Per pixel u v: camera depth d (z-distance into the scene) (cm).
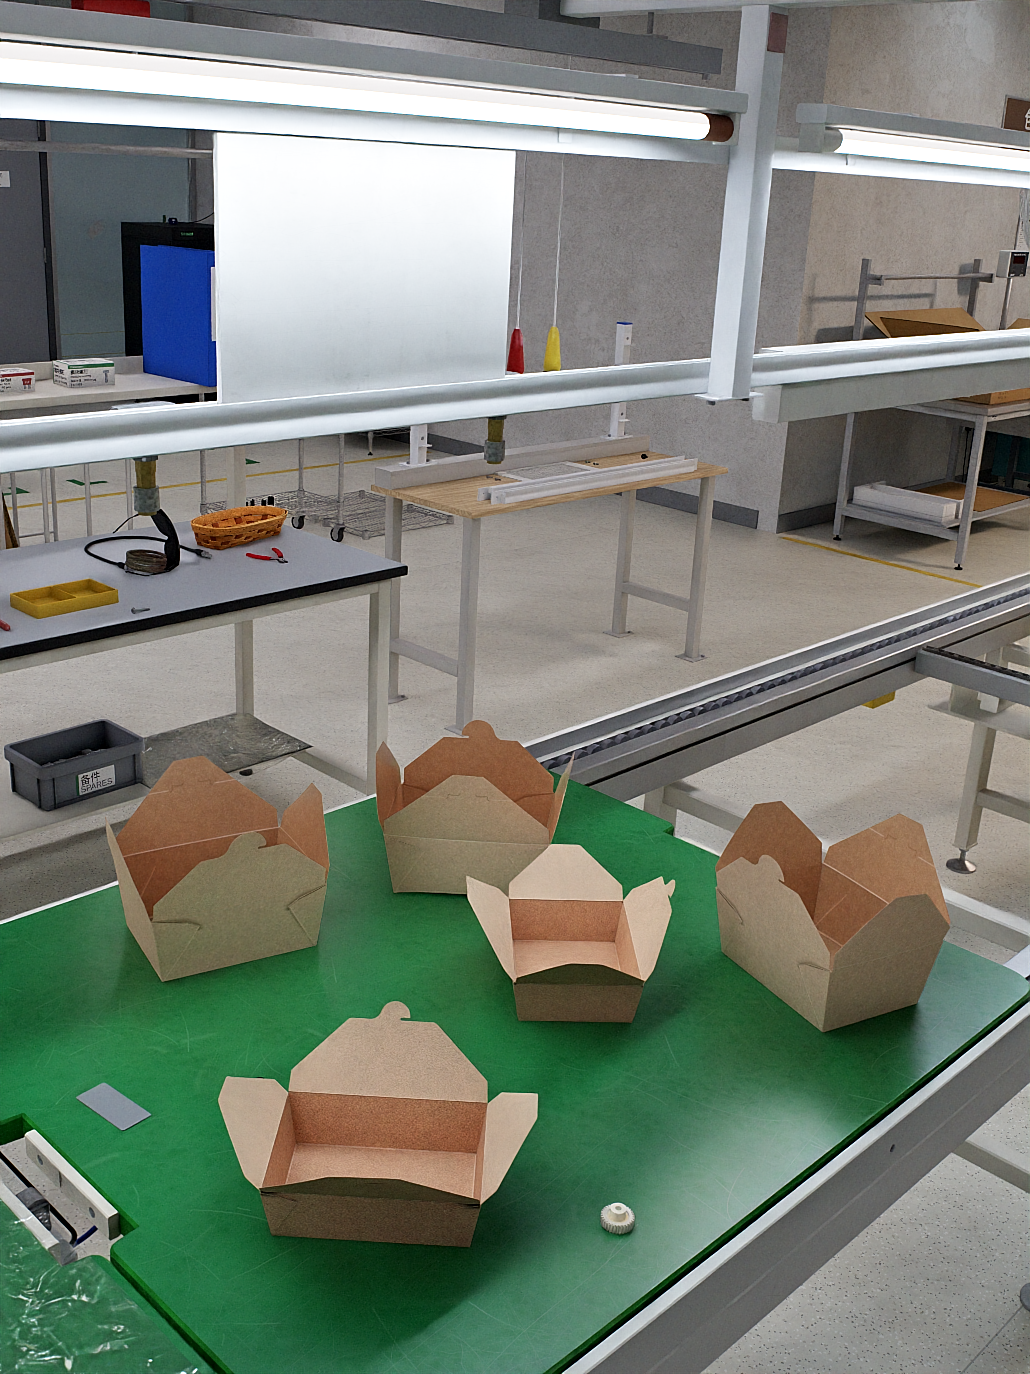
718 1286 128.8
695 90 149.8
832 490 772.1
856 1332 224.4
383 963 173.0
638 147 159.3
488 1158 130.2
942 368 227.2
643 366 173.1
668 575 653.6
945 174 207.4
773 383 190.5
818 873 184.5
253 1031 158.0
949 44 736.1
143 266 349.0
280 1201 125.4
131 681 488.4
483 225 147.1
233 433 131.2
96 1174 134.3
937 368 226.0
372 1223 126.7
